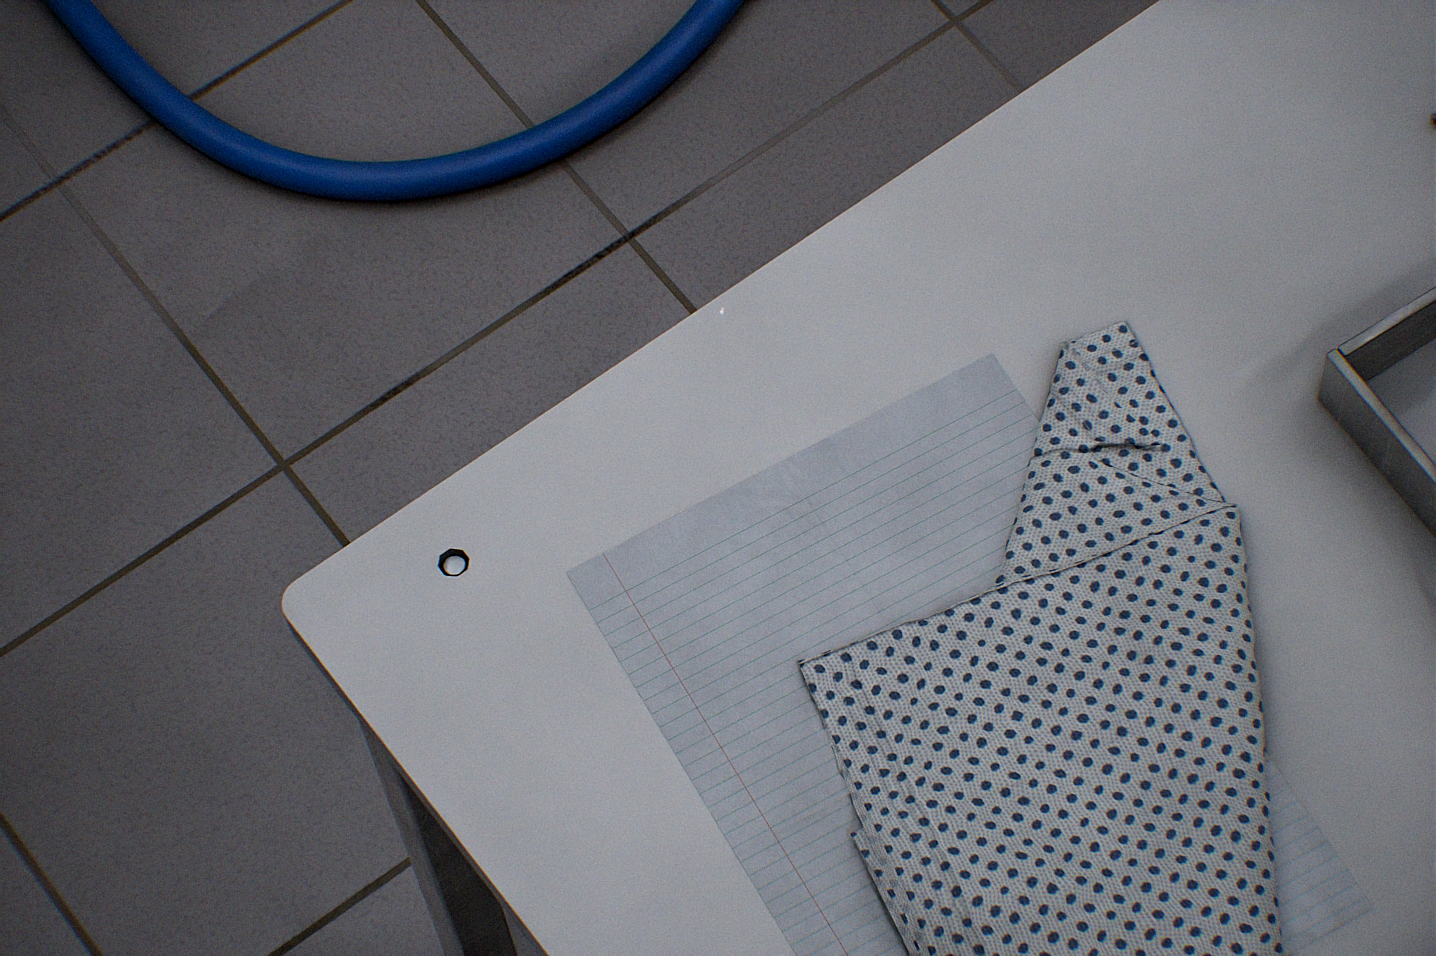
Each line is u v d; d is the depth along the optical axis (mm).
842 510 1531
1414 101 1609
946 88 2628
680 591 1518
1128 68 1624
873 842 1450
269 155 2600
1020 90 2623
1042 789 1454
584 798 1478
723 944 1447
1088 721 1464
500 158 2590
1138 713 1462
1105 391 1544
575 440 1554
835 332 1571
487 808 1479
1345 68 1618
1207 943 1418
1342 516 1518
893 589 1513
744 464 1544
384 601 1524
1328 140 1602
